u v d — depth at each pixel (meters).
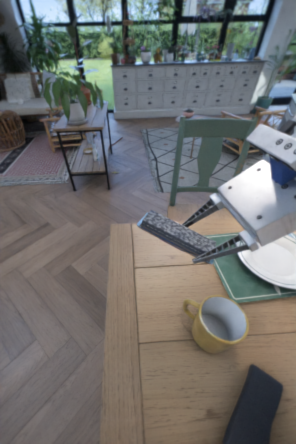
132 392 0.330
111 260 0.530
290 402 0.317
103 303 1.200
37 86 3.506
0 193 2.107
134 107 3.909
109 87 7.322
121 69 3.467
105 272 1.360
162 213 1.809
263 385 0.317
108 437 0.293
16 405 0.870
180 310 0.428
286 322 0.406
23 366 0.974
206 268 0.505
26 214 1.839
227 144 2.935
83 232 1.650
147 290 0.464
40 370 0.961
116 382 0.340
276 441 0.287
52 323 1.120
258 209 0.277
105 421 0.306
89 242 1.567
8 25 3.183
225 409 0.313
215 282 0.476
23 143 3.070
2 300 1.227
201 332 0.336
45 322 1.125
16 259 1.458
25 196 2.056
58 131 1.665
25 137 3.327
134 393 0.329
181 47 3.449
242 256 0.502
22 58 3.482
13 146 3.046
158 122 3.801
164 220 0.362
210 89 3.762
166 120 3.884
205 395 0.325
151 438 0.292
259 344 0.378
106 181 2.242
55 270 1.381
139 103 3.864
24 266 1.411
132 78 3.569
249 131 0.900
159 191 2.064
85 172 1.980
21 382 0.928
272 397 0.307
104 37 17.478
